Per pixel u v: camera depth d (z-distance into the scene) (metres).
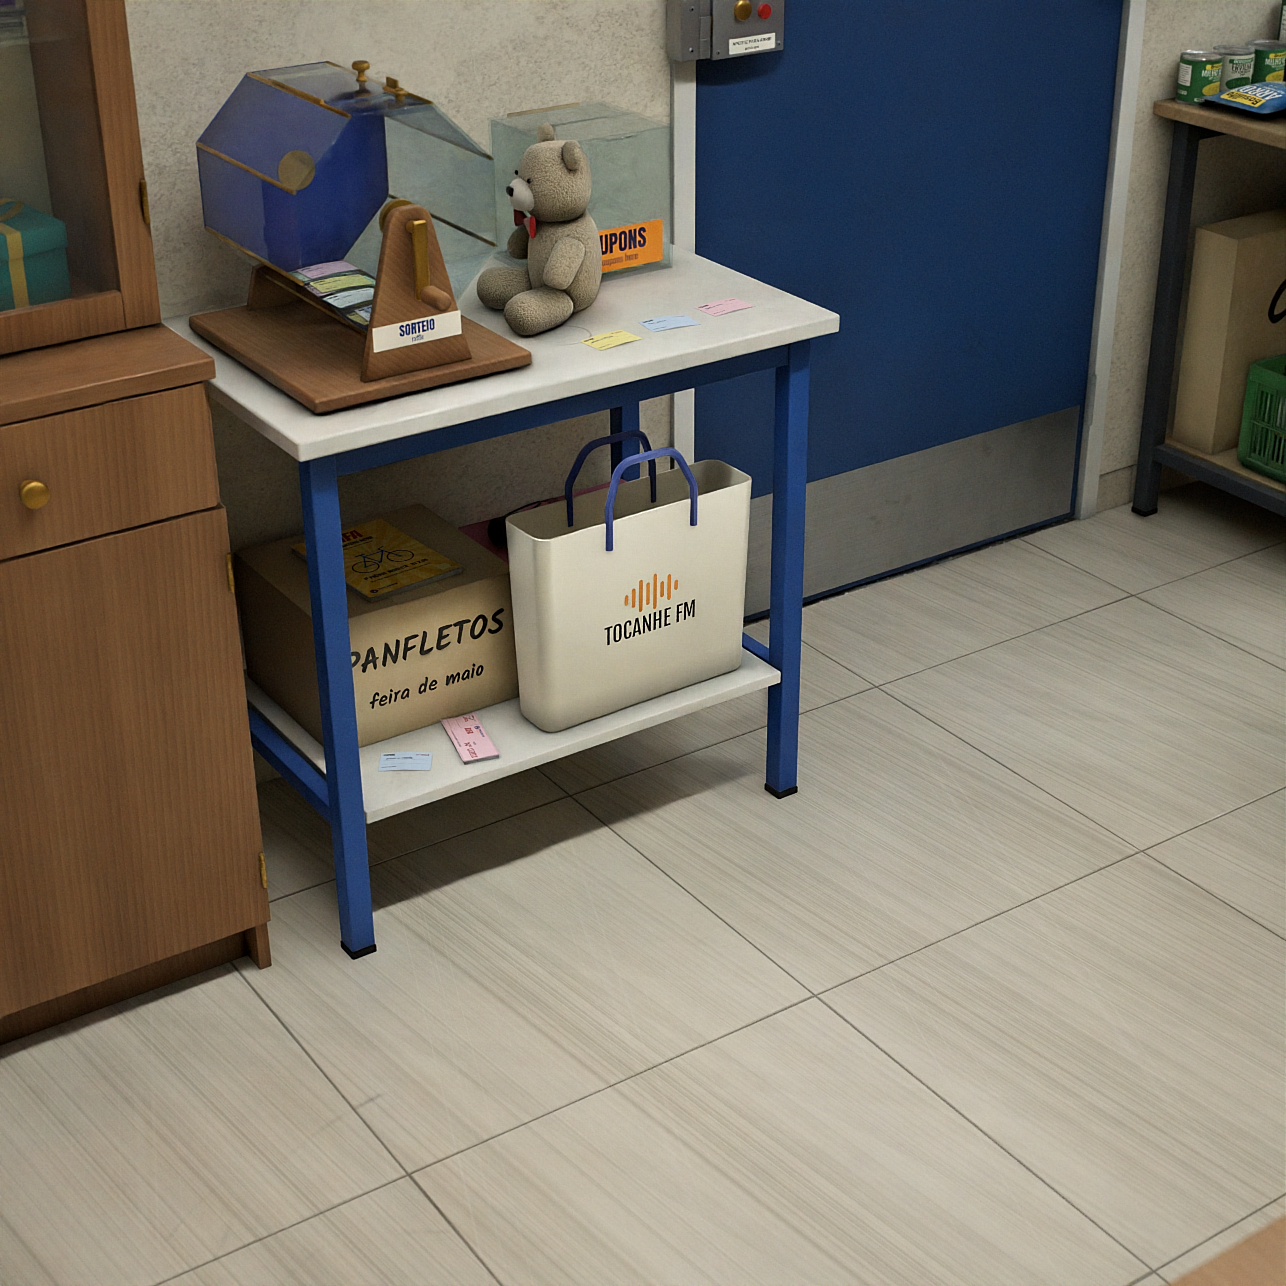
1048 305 3.764
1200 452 3.941
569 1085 2.548
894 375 3.612
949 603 3.713
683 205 3.200
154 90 2.670
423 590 2.819
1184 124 3.692
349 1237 2.317
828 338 3.492
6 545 2.301
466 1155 2.436
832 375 3.529
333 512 2.490
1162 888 2.916
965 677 3.469
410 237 2.454
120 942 2.591
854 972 2.748
